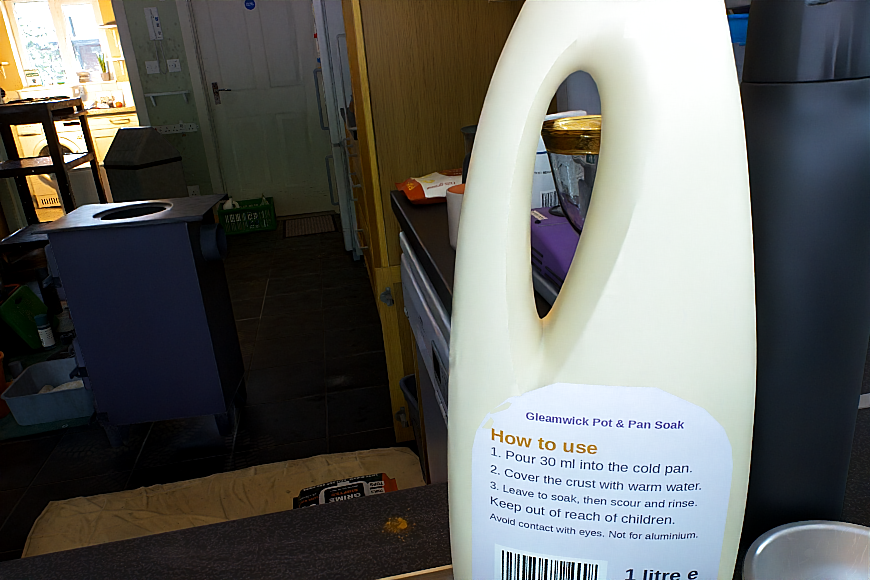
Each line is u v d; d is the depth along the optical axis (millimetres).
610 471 232
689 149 199
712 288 212
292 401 2407
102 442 2238
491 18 1847
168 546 364
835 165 254
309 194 5339
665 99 194
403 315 2014
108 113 6358
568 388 225
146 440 2229
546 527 245
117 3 4567
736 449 234
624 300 213
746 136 273
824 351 280
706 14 193
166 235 1950
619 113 206
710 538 242
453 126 1924
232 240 4753
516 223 219
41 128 6312
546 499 241
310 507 386
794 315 277
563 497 239
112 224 1905
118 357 2064
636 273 209
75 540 1754
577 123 481
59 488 2003
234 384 2283
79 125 6355
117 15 4590
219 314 2188
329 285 3626
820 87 253
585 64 208
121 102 6429
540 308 651
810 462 299
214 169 5037
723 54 198
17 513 1901
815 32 249
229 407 2190
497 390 234
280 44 4945
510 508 247
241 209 4838
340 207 3900
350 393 2431
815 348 280
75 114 4425
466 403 244
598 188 225
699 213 204
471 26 1844
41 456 2183
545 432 232
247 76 4974
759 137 267
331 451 2079
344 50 3619
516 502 245
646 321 214
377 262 2334
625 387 221
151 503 1878
